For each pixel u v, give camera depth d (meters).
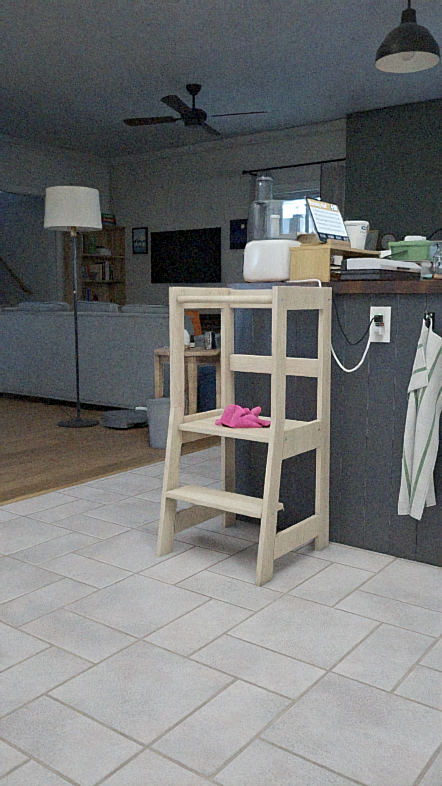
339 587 2.080
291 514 2.558
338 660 1.663
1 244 9.260
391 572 2.195
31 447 4.032
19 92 6.200
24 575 2.166
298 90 6.125
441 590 2.060
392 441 2.289
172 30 4.763
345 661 1.655
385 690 1.536
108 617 1.881
